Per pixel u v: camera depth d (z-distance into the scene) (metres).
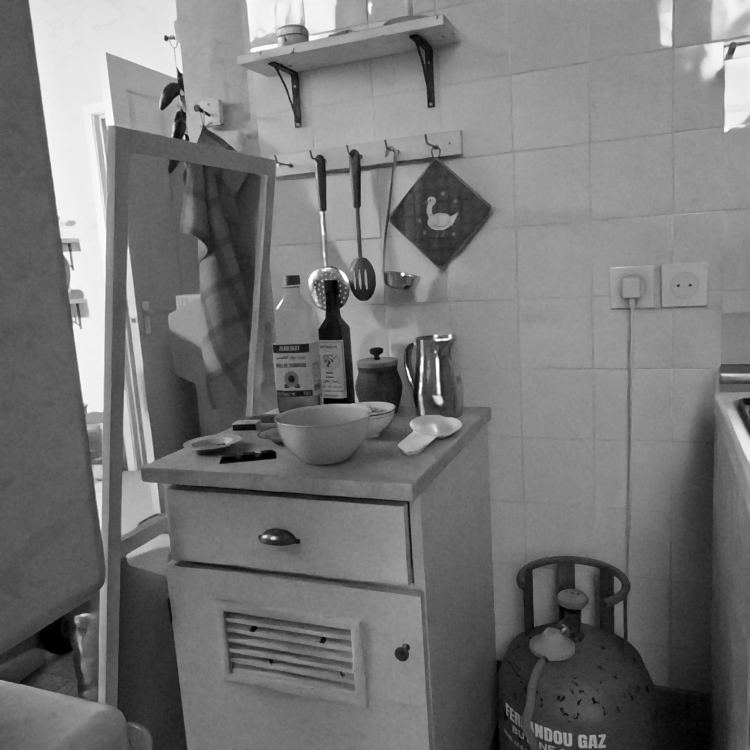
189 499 1.252
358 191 1.517
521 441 1.541
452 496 1.278
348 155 1.555
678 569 1.463
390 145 1.515
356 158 1.506
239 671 1.276
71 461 0.128
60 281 0.126
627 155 1.361
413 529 1.119
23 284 0.119
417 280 1.491
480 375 1.550
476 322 1.532
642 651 1.523
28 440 0.120
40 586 0.122
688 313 1.370
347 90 1.548
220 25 1.642
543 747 1.266
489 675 1.564
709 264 1.341
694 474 1.419
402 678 1.152
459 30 1.437
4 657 2.044
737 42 1.178
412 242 1.524
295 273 1.675
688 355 1.384
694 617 1.469
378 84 1.520
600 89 1.359
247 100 1.650
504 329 1.511
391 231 1.567
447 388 1.428
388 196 1.556
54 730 0.136
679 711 1.506
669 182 1.342
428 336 1.503
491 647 1.583
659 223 1.361
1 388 0.115
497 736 1.644
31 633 0.122
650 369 1.416
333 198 1.605
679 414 1.409
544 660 1.214
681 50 1.297
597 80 1.358
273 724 1.272
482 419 1.472
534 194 1.439
